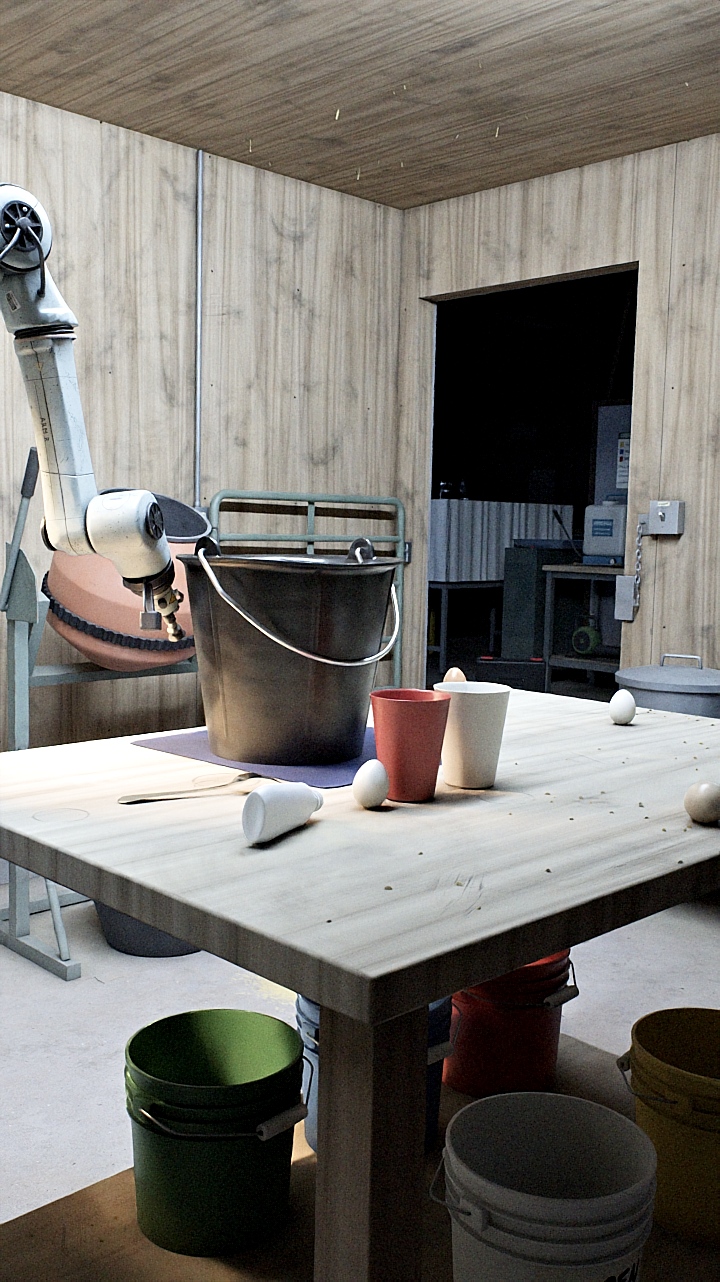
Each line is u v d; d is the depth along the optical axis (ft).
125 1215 5.288
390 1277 2.891
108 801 4.276
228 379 13.527
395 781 4.344
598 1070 6.801
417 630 15.677
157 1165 5.006
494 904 3.207
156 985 9.543
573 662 26.615
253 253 13.620
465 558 29.879
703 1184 5.140
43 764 4.892
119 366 12.507
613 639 28.241
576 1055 6.987
